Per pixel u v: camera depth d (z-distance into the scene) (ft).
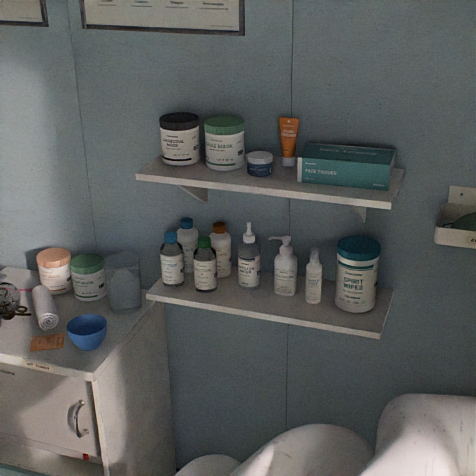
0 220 7.279
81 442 6.477
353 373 6.639
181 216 6.523
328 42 5.402
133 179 6.524
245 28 5.569
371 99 5.480
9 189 7.063
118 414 6.327
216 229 6.176
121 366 6.254
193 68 5.859
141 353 6.622
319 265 5.800
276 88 5.695
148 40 5.885
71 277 6.939
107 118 6.337
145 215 6.652
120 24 5.882
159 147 6.287
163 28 5.753
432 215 5.718
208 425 7.546
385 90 5.415
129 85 6.122
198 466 3.077
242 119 5.646
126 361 6.337
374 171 5.172
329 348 6.607
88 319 6.169
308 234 6.167
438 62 5.200
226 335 6.944
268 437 7.335
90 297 6.743
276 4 5.409
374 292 5.755
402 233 5.872
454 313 6.027
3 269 7.383
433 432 2.314
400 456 2.248
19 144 6.784
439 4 5.030
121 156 6.460
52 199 6.937
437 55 5.181
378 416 6.756
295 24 5.427
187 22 5.682
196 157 5.789
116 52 6.029
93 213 6.844
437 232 5.231
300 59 5.530
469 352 6.139
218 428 7.516
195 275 6.047
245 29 5.572
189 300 5.996
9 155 6.881
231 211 6.323
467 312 5.983
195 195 6.039
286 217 6.166
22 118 6.643
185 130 5.633
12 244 7.366
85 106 6.360
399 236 5.892
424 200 5.687
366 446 2.738
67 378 6.174
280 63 5.596
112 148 6.455
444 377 6.330
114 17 5.873
